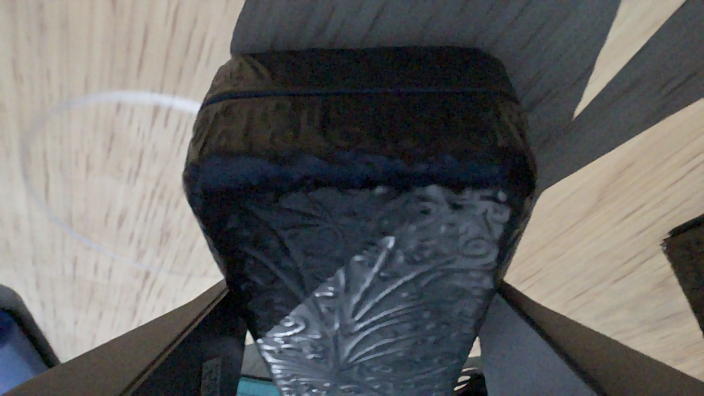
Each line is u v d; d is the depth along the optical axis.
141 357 0.080
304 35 0.093
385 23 0.090
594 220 0.137
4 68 0.100
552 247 0.148
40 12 0.090
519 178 0.072
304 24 0.091
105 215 0.140
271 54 0.089
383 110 0.076
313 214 0.077
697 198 0.129
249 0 0.087
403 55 0.086
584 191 0.127
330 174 0.071
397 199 0.073
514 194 0.073
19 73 0.101
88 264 0.163
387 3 0.087
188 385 0.090
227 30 0.092
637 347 0.208
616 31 0.091
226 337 0.111
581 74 0.098
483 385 0.235
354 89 0.080
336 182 0.072
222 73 0.088
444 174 0.071
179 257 0.158
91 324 0.201
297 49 0.095
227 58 0.097
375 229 0.079
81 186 0.130
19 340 0.194
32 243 0.153
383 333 0.111
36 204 0.137
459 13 0.089
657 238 0.144
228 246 0.085
